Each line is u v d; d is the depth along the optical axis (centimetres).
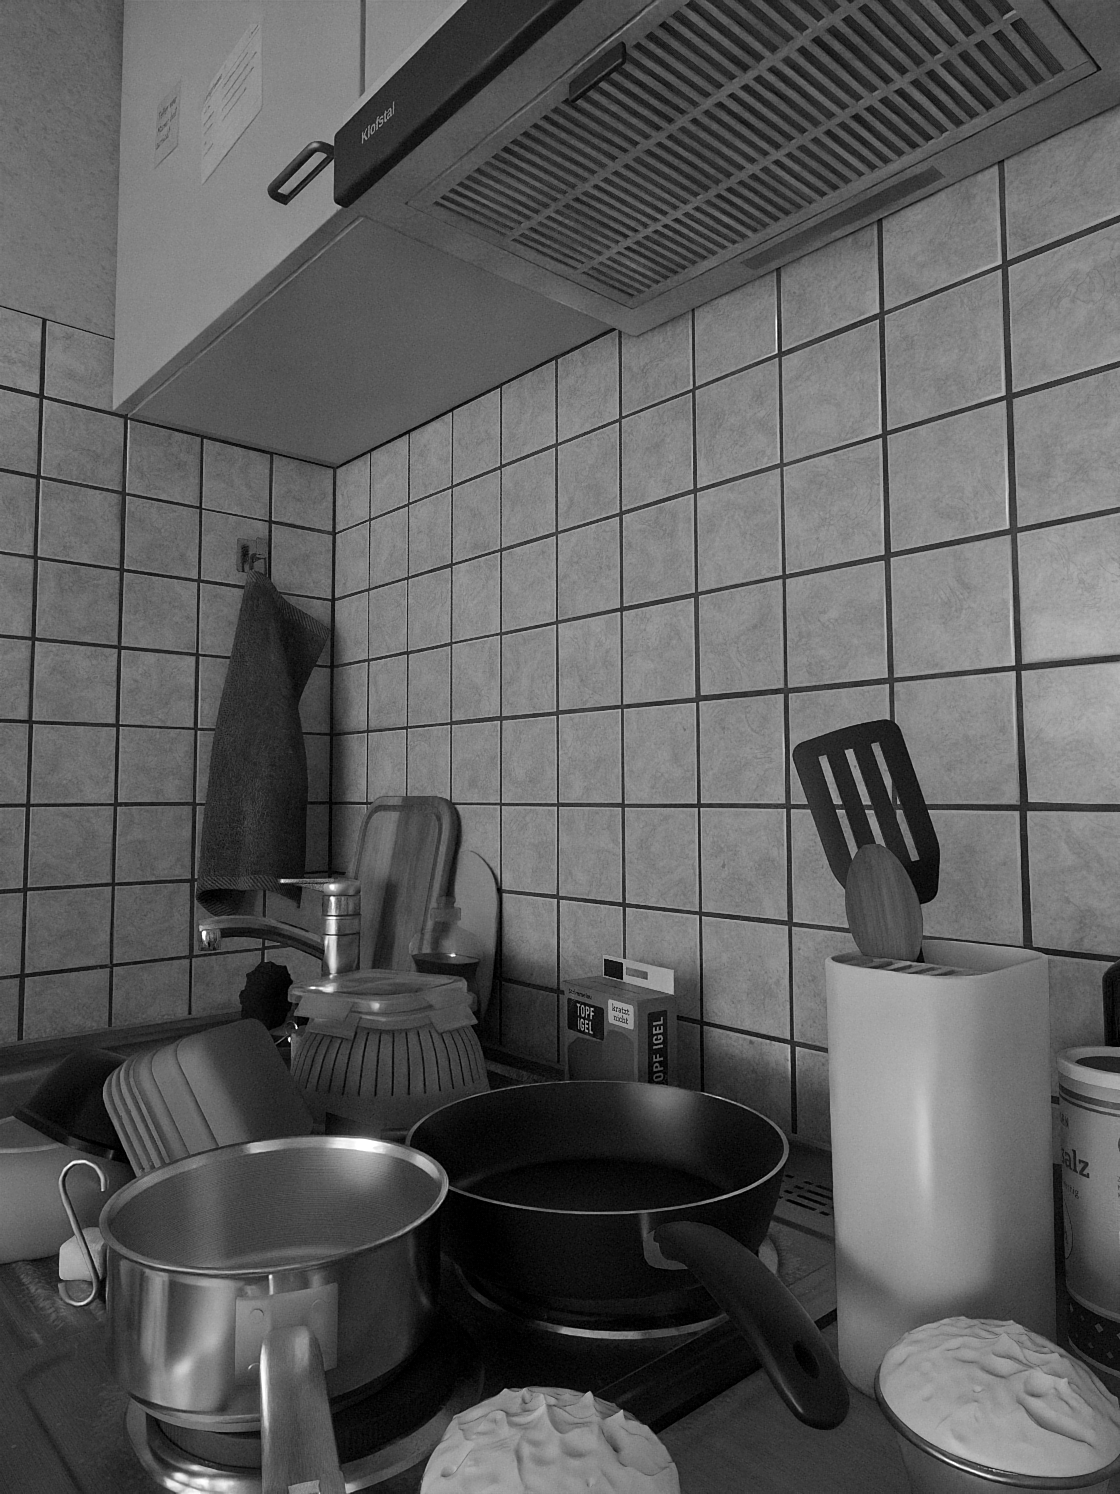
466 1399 47.2
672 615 96.1
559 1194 66.7
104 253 127.3
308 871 141.9
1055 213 70.4
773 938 85.7
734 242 84.4
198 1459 42.6
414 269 92.1
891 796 78.0
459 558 123.1
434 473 128.1
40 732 119.4
